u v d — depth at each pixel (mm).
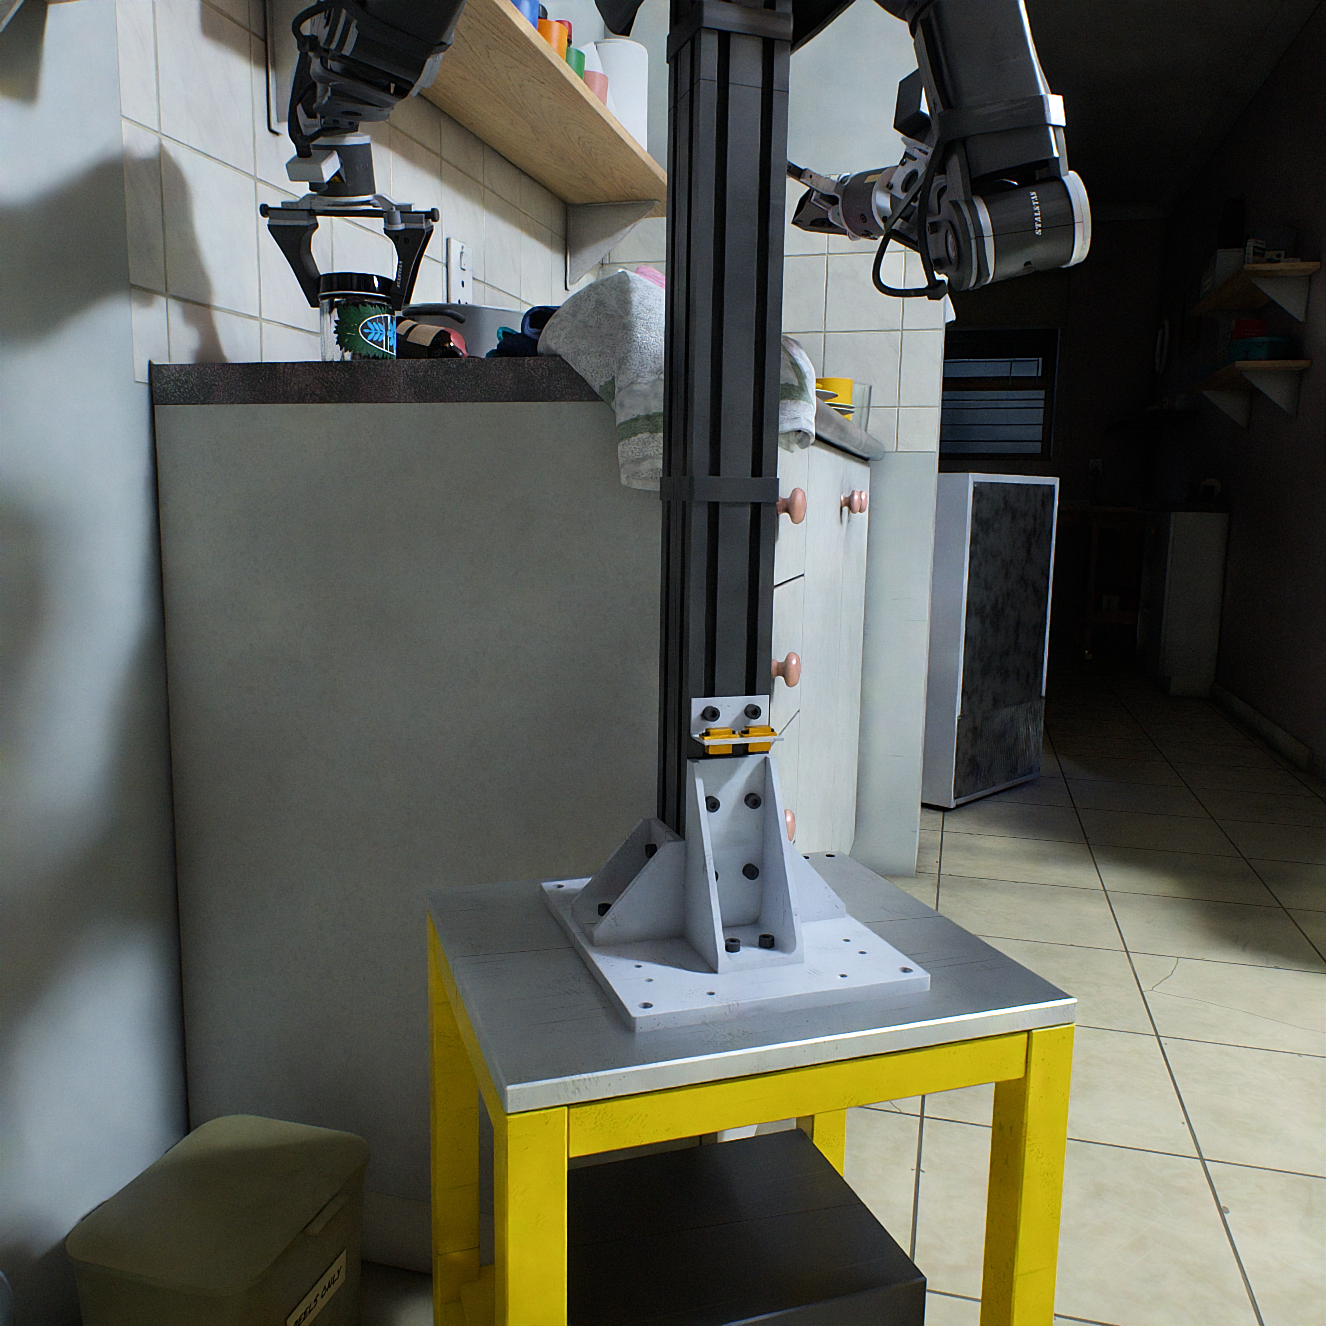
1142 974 1893
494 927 809
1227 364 3796
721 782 757
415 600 1036
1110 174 5882
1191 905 2225
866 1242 811
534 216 1987
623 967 719
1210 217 5272
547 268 2060
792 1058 644
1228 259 4078
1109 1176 1320
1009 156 718
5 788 940
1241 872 2431
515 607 1011
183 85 1103
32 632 959
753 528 754
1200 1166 1343
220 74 1155
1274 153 4171
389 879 1084
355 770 1078
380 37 812
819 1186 877
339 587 1055
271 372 1043
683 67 717
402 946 1091
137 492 1072
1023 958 1952
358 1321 1070
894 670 2316
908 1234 1210
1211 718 4208
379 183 1471
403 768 1064
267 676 1089
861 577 2194
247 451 1061
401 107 1516
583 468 977
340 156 1042
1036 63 720
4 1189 962
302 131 1050
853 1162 1341
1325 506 3356
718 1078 630
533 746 1025
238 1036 1157
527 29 1356
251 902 1130
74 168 976
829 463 1588
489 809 1046
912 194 868
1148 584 5372
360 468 1033
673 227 748
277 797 1105
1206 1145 1388
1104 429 6694
